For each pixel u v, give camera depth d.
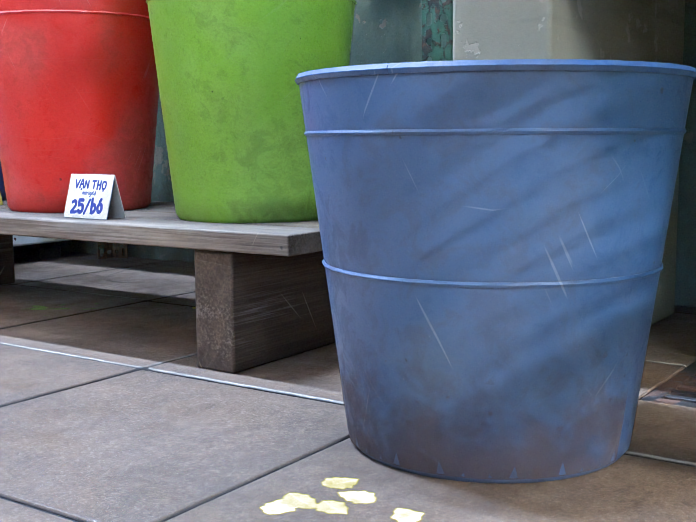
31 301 1.390
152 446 0.731
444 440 0.644
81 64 1.137
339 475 0.664
